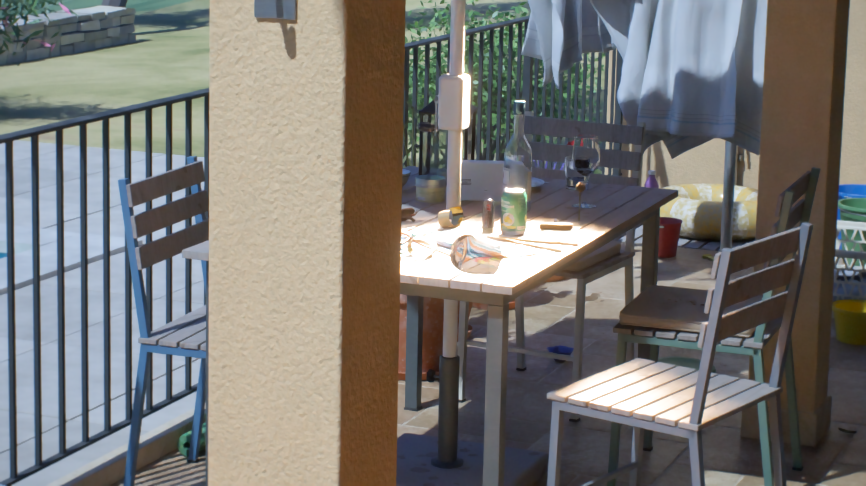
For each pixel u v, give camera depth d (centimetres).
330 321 263.4
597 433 591.6
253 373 268.9
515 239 499.5
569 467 559.2
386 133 271.4
